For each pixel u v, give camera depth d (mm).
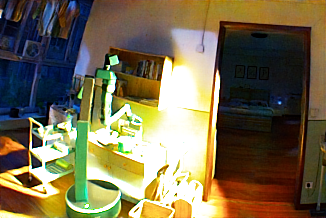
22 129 1459
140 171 1303
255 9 2346
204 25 2270
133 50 2173
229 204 1548
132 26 2288
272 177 2242
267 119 4673
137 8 2379
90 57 2128
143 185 1251
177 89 2014
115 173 1273
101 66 2088
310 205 1508
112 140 1517
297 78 7056
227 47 7513
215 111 2010
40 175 871
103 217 805
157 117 1891
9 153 909
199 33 2249
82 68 2068
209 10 2351
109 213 865
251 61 7316
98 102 1915
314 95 1980
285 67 7215
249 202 1618
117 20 2321
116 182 1237
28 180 764
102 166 1285
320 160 1714
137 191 1225
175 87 2022
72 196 798
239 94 6699
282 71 7163
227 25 2264
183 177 1645
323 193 1565
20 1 1204
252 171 2397
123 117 1868
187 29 2267
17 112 1487
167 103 1945
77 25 3087
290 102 6742
